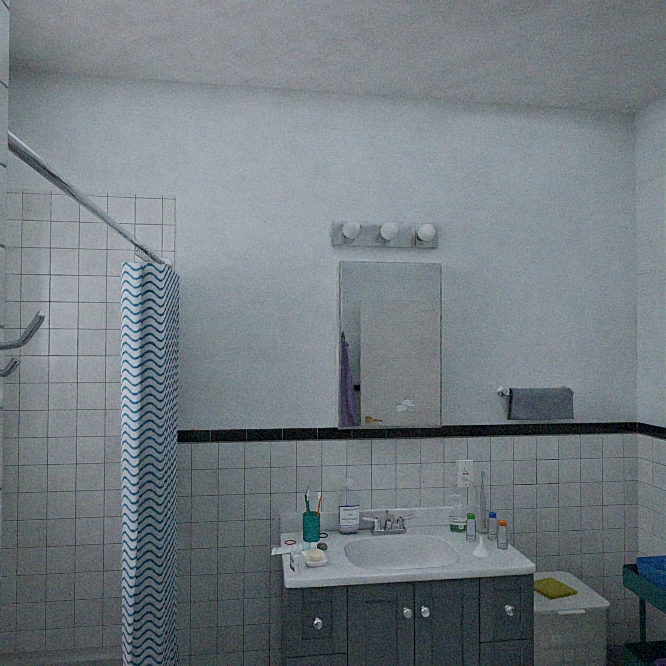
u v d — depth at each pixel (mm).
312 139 2328
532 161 2468
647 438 2442
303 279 2311
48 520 2145
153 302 1846
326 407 2315
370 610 1858
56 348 2161
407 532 2264
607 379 2500
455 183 2415
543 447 2442
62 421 2159
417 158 2392
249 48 2001
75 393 2168
